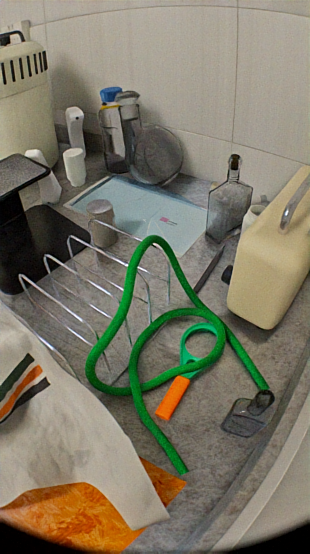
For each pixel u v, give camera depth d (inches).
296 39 16.97
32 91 25.17
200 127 26.15
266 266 12.75
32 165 20.15
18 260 20.49
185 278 17.53
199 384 13.54
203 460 10.23
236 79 21.70
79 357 14.68
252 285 13.90
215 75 22.48
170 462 10.25
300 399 10.17
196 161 28.44
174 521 7.69
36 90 25.57
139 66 25.98
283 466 6.88
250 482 7.54
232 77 21.75
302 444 6.81
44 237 22.47
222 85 22.66
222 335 14.80
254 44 19.08
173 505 8.40
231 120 24.01
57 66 31.79
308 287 18.00
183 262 20.43
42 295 18.29
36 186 29.13
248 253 13.16
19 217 24.65
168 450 10.44
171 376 13.34
